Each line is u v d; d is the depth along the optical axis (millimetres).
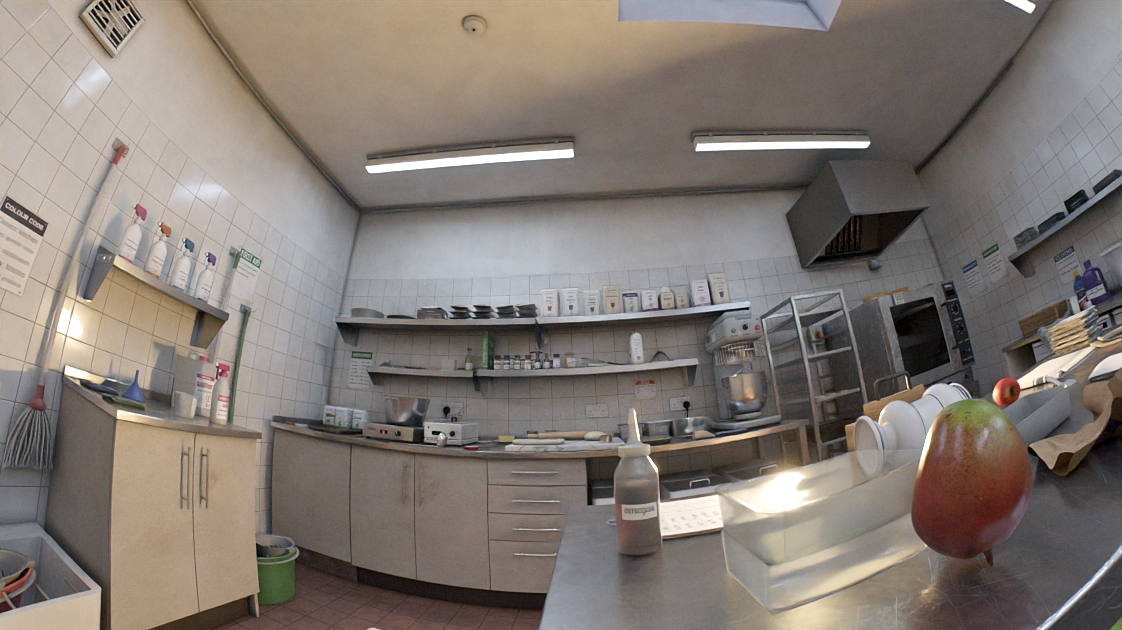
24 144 479
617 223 3056
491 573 1379
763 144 2431
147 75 1081
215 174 1600
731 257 2852
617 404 2378
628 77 2070
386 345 2634
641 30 1795
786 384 2095
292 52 1707
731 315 2127
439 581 1344
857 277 2673
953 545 122
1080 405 210
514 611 1286
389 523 1497
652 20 1750
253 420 1627
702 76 2060
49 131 586
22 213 478
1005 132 1786
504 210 3169
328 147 2431
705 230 2981
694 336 2574
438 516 1531
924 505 162
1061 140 1248
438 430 1898
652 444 1740
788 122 2392
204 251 1497
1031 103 1480
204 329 1375
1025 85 1507
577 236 3018
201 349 1376
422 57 1869
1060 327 542
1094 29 803
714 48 1883
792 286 2694
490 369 2404
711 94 2183
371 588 1305
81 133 746
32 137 511
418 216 3184
